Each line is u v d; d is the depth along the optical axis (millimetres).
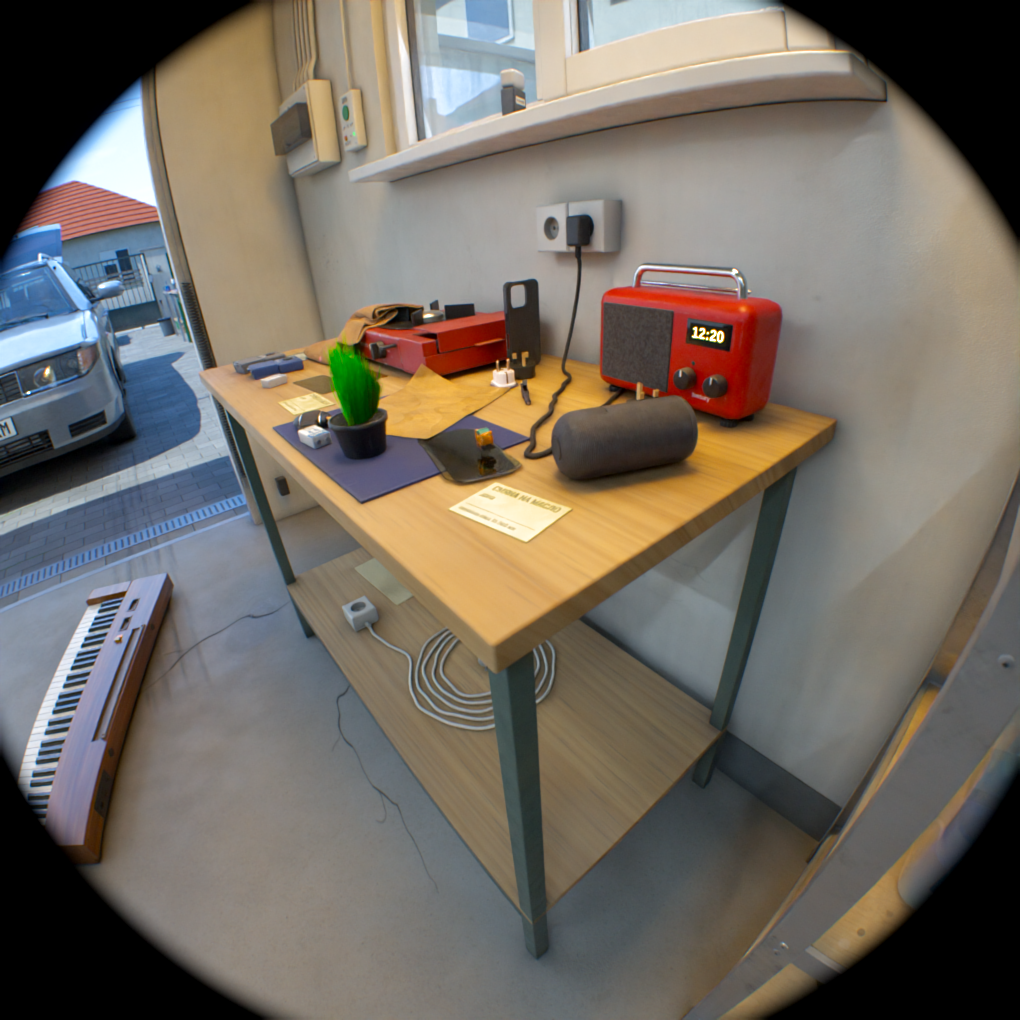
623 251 812
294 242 1854
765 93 506
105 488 2679
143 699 1338
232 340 1843
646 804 830
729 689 888
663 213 729
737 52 550
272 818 1037
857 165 508
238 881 910
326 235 1697
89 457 3167
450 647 1182
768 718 926
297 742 1215
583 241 785
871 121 472
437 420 697
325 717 1282
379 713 1033
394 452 608
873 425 611
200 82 1422
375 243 1446
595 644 1172
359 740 1218
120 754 1170
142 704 1321
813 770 877
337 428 567
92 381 2699
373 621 1277
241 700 1337
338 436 580
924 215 476
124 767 1137
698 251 711
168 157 1470
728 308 557
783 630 834
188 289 1693
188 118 1455
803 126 534
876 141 479
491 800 856
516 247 1002
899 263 518
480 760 928
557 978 759
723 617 931
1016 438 481
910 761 251
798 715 866
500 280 1078
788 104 535
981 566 513
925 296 510
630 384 727
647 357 678
